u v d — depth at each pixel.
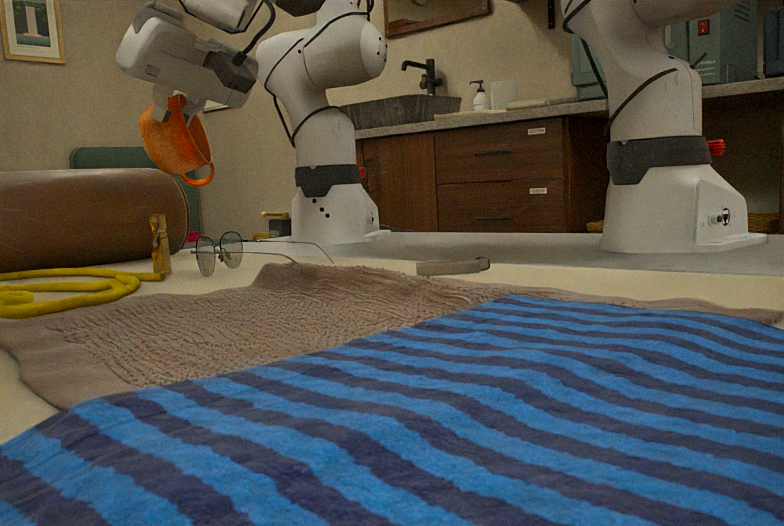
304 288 0.613
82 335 0.487
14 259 0.941
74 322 0.547
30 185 0.961
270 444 0.242
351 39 1.209
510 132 2.284
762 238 0.926
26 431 0.282
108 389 0.345
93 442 0.261
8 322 0.552
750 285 0.559
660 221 0.869
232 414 0.284
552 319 0.435
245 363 0.391
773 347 0.365
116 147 3.902
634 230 0.884
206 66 0.891
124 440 0.259
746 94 1.800
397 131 2.583
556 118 2.170
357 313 0.516
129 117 4.033
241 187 4.098
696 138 0.868
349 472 0.226
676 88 0.855
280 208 3.885
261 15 3.780
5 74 3.547
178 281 0.801
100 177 1.041
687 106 0.861
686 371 0.325
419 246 1.139
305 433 0.250
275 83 1.285
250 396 0.306
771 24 1.815
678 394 0.298
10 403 0.353
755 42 2.122
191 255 1.120
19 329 0.528
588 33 0.926
